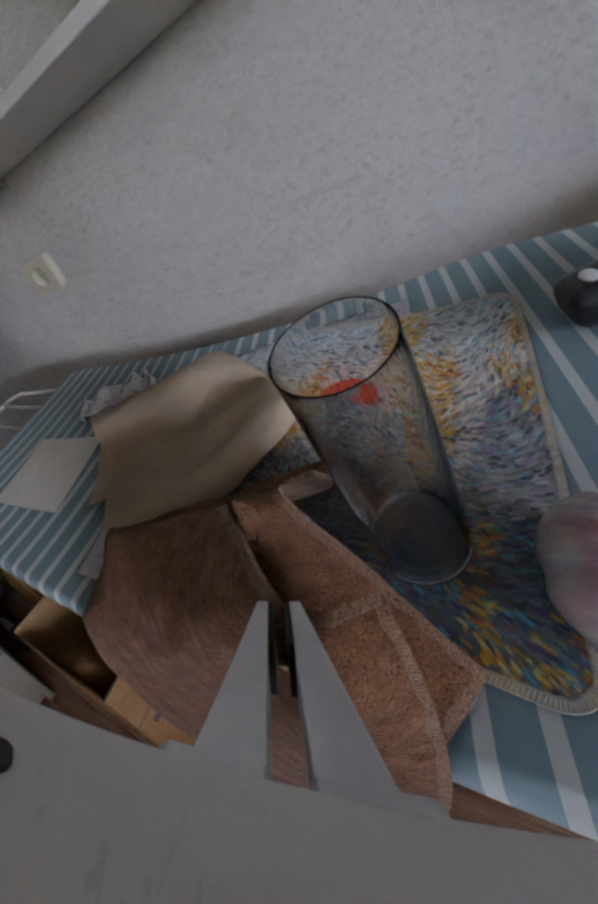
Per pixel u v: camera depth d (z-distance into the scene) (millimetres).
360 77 305
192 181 469
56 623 461
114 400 421
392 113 291
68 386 565
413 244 298
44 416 507
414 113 275
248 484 198
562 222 180
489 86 216
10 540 271
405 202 298
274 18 349
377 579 73
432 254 284
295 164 376
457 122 246
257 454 204
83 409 446
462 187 252
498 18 195
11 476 388
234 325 475
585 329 89
